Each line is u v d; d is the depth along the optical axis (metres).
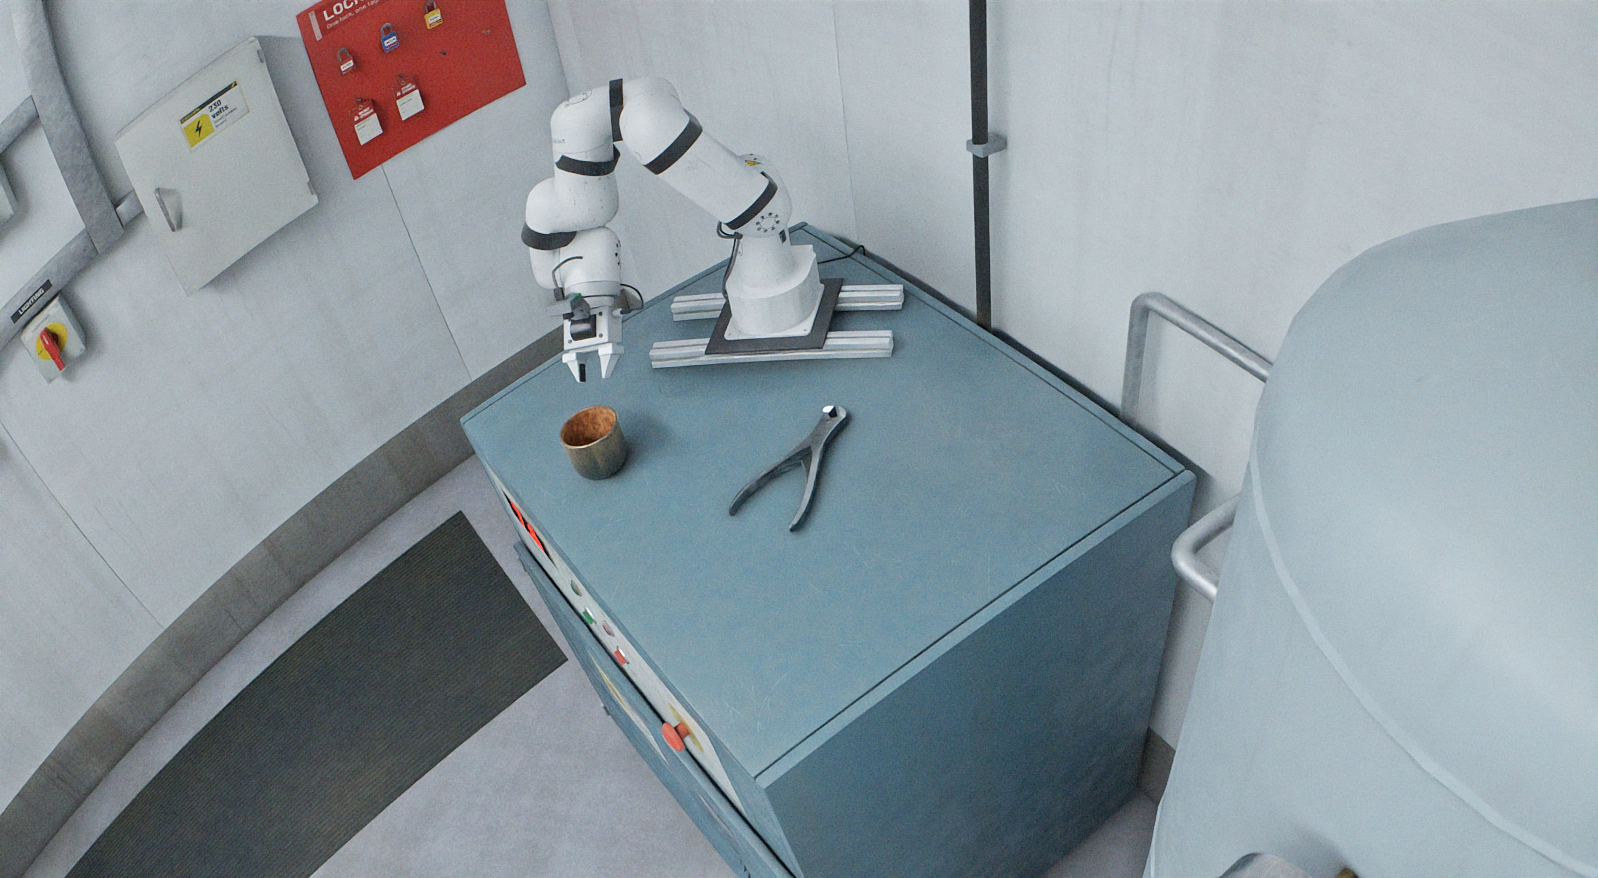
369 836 2.167
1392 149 0.808
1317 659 0.532
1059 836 1.968
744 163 1.054
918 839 1.506
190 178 1.298
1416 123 0.765
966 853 1.683
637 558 1.246
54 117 0.864
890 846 1.453
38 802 2.027
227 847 2.141
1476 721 0.448
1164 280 1.183
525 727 2.293
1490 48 0.644
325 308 1.965
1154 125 1.000
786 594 1.220
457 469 2.675
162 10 0.933
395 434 2.428
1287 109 0.859
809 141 1.501
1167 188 1.063
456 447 2.629
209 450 1.951
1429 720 0.472
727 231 1.952
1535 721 0.429
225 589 2.269
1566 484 0.405
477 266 2.241
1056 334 1.423
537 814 2.198
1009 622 1.242
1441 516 0.440
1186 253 1.121
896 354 1.411
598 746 2.272
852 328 1.439
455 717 2.300
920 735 1.285
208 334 1.724
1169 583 1.497
